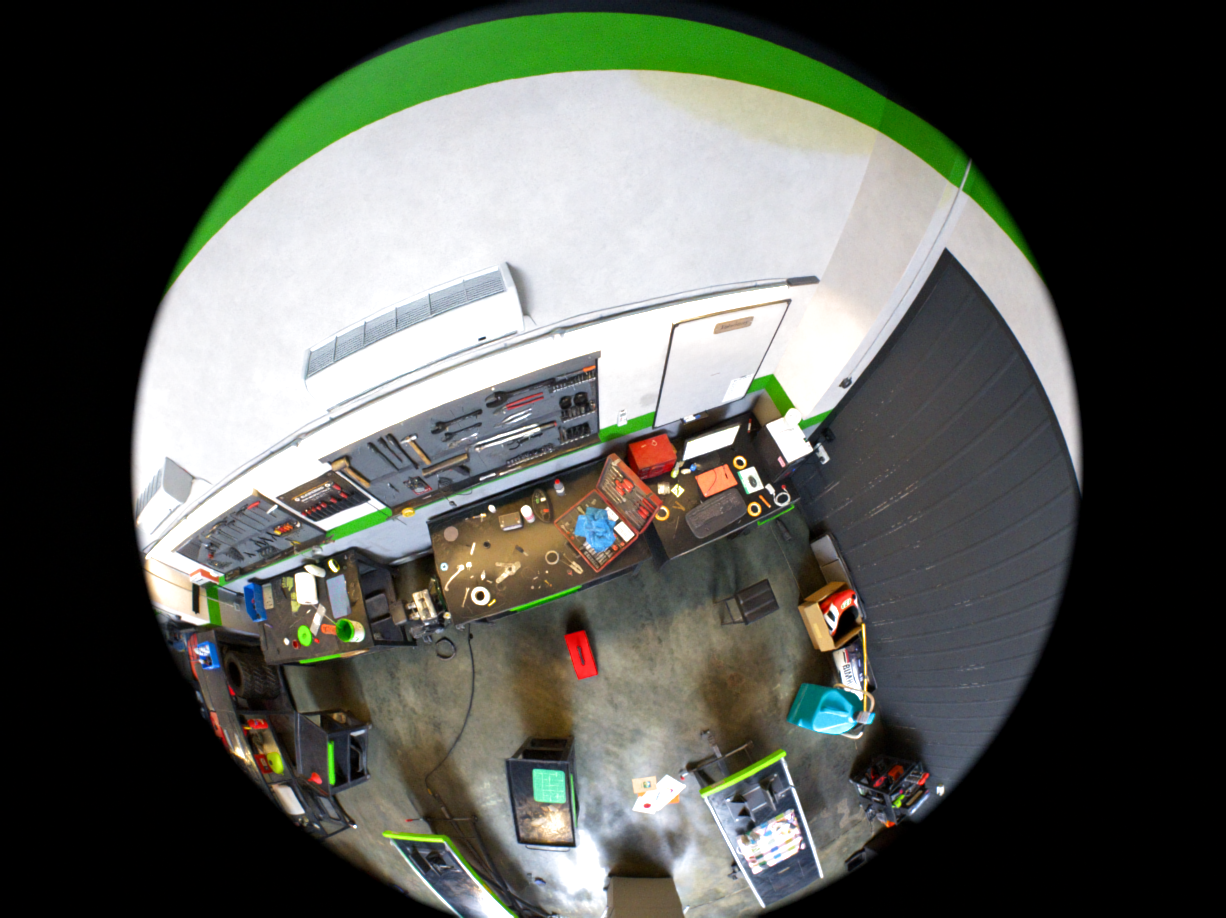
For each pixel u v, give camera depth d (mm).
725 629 3218
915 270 1298
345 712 2572
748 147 1020
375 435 1667
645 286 1611
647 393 2453
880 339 1902
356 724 2541
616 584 3408
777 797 1740
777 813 1764
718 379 2599
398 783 2403
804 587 3352
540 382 1902
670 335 1986
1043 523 890
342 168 615
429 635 3157
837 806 2192
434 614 2713
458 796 2433
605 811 2448
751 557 3495
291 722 2367
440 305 1163
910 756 1991
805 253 1684
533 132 806
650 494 2407
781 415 2949
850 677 2820
